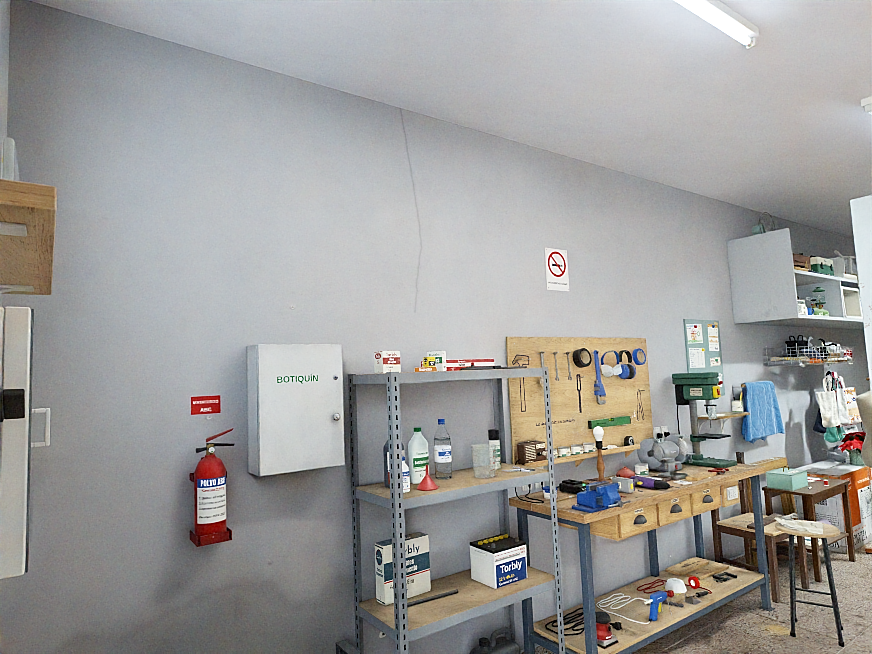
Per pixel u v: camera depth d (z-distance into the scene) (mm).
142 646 1955
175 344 2112
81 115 2004
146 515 2001
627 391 3634
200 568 2087
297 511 2321
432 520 2702
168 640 2003
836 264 5232
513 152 3276
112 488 1949
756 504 3578
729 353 4498
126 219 2056
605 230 3712
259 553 2216
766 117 3117
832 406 4693
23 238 455
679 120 3109
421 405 2730
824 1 2130
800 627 3264
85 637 1863
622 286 3761
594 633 2577
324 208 2529
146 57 2151
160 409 2060
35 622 1791
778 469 4310
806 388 5265
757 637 3166
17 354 791
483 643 2595
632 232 3887
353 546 2427
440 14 2113
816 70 2634
